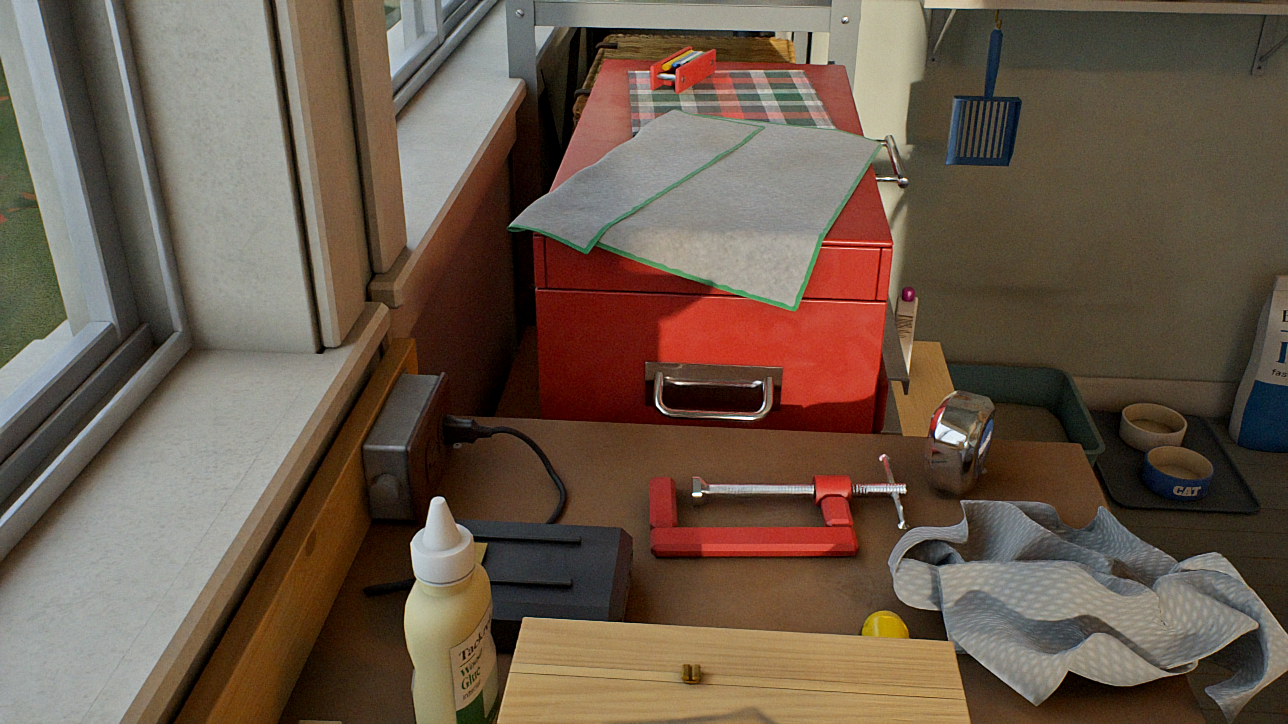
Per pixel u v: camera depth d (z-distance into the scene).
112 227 0.821
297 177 0.815
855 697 0.450
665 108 1.272
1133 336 2.651
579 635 0.480
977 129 2.454
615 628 0.484
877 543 0.869
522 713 0.442
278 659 0.708
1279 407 2.534
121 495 0.711
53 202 0.827
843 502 0.885
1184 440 2.627
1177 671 0.723
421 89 1.485
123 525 0.685
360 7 0.890
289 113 0.792
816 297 0.990
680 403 1.048
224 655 0.656
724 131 1.194
